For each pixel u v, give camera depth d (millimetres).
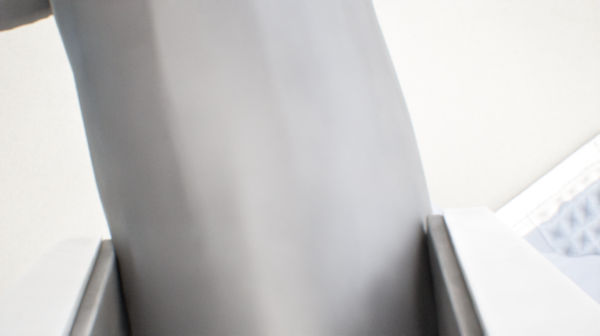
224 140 119
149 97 122
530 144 413
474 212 134
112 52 127
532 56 420
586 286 404
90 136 133
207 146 119
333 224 121
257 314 115
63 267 127
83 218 353
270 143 120
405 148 138
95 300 121
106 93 127
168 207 120
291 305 116
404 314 125
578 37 429
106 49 127
